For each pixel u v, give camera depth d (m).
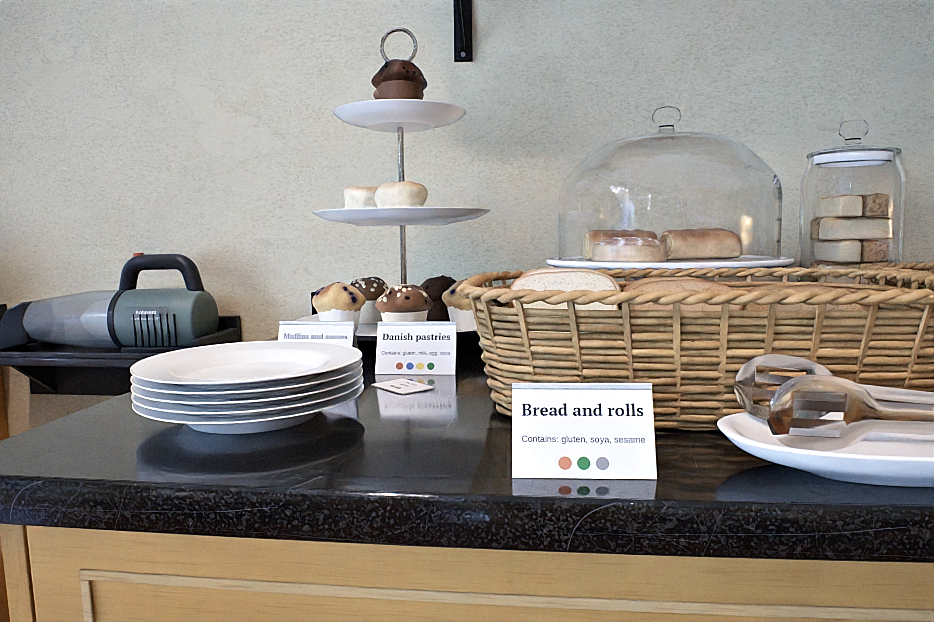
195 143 1.072
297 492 0.356
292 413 0.448
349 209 0.749
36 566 0.418
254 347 0.568
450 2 1.001
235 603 0.404
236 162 1.067
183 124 1.071
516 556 0.379
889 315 0.414
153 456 0.413
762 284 0.671
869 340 0.419
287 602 0.399
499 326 0.465
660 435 0.443
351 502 0.352
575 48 0.987
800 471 0.371
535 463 0.370
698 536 0.332
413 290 0.756
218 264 1.089
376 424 0.479
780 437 0.348
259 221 1.073
